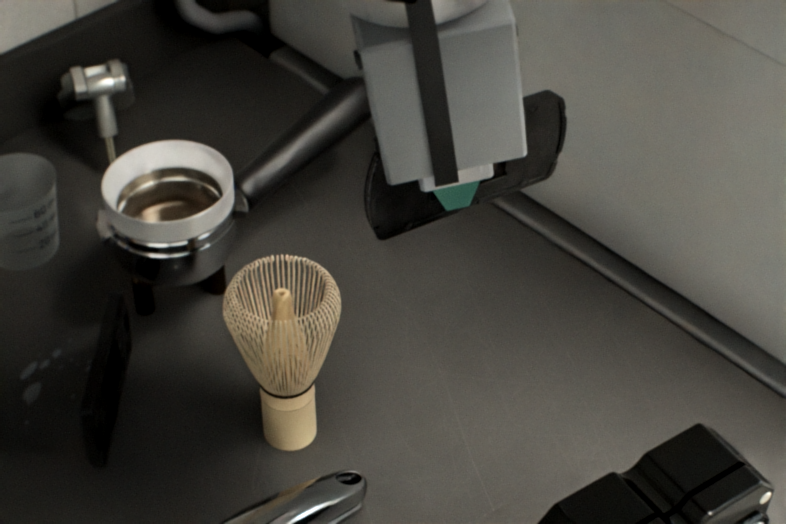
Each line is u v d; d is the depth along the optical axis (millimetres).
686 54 684
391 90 458
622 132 748
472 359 753
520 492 693
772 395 755
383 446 705
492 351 759
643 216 773
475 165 498
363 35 446
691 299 782
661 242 774
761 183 696
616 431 726
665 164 738
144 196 734
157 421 703
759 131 678
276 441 693
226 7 936
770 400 752
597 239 813
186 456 689
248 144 868
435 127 476
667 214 758
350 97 783
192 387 721
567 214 819
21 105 843
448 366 748
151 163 724
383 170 523
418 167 492
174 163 728
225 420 708
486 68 460
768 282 731
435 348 757
